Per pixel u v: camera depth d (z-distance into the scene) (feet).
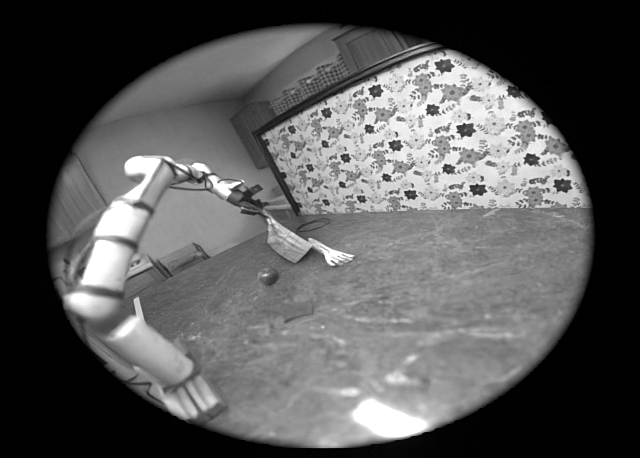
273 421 1.144
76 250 5.683
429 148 3.083
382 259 2.624
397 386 1.179
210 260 4.618
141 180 1.784
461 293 1.732
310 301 2.120
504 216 2.685
